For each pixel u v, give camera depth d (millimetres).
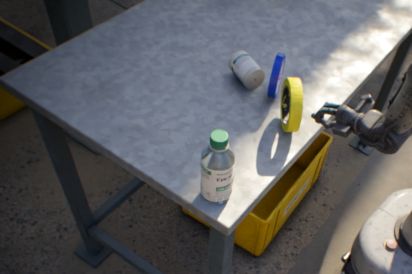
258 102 997
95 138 867
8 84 922
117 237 1577
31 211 1591
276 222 1543
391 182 1922
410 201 1524
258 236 1496
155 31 1099
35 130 1815
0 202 1595
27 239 1524
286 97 951
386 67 2425
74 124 881
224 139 706
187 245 1598
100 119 899
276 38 1154
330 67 1112
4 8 2260
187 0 1201
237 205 820
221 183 764
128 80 979
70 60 991
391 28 1263
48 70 962
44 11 2291
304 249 1657
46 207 1609
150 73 1003
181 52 1064
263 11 1221
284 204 1520
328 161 1944
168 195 835
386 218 1465
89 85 953
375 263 1360
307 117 990
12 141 1765
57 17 1394
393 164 1989
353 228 1747
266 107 991
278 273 1583
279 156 908
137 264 1342
